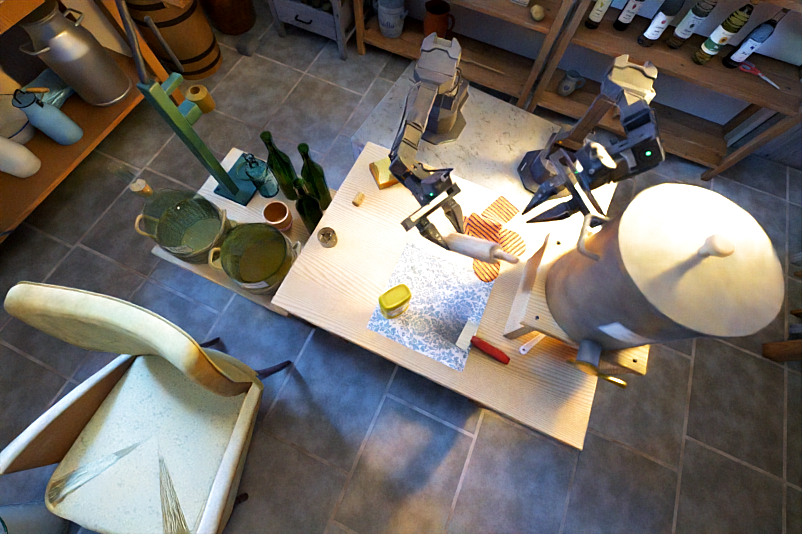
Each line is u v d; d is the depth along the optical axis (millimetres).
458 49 762
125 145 1851
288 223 1115
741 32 1559
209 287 1586
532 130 1202
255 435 1374
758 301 412
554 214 566
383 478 1338
